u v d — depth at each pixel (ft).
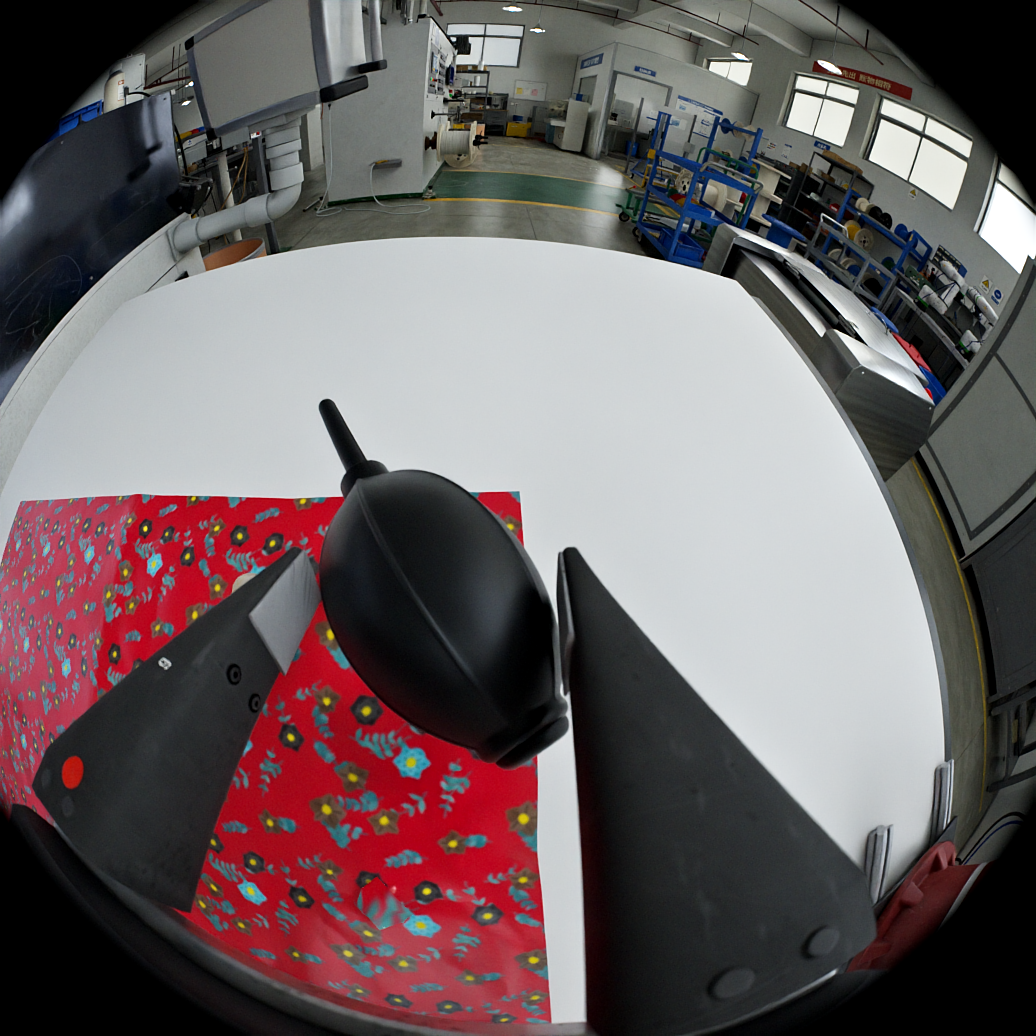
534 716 0.251
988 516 3.280
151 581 0.691
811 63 5.355
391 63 4.927
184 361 1.129
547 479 0.975
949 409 4.149
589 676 0.186
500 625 0.258
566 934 0.423
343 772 0.574
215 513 0.818
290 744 0.581
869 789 0.552
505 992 0.317
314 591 0.315
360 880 0.450
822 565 0.924
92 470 0.821
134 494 0.796
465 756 0.626
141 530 0.748
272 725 0.593
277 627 0.253
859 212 8.217
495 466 0.979
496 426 1.051
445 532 0.283
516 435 1.040
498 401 1.103
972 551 3.672
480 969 0.357
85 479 0.798
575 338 1.318
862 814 0.512
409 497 0.309
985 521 3.350
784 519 0.995
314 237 7.076
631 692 0.168
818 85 6.482
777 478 1.078
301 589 0.294
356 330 1.245
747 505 1.004
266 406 1.023
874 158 6.646
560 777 0.620
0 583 0.466
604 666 0.187
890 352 1.988
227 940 0.248
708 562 0.895
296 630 0.279
